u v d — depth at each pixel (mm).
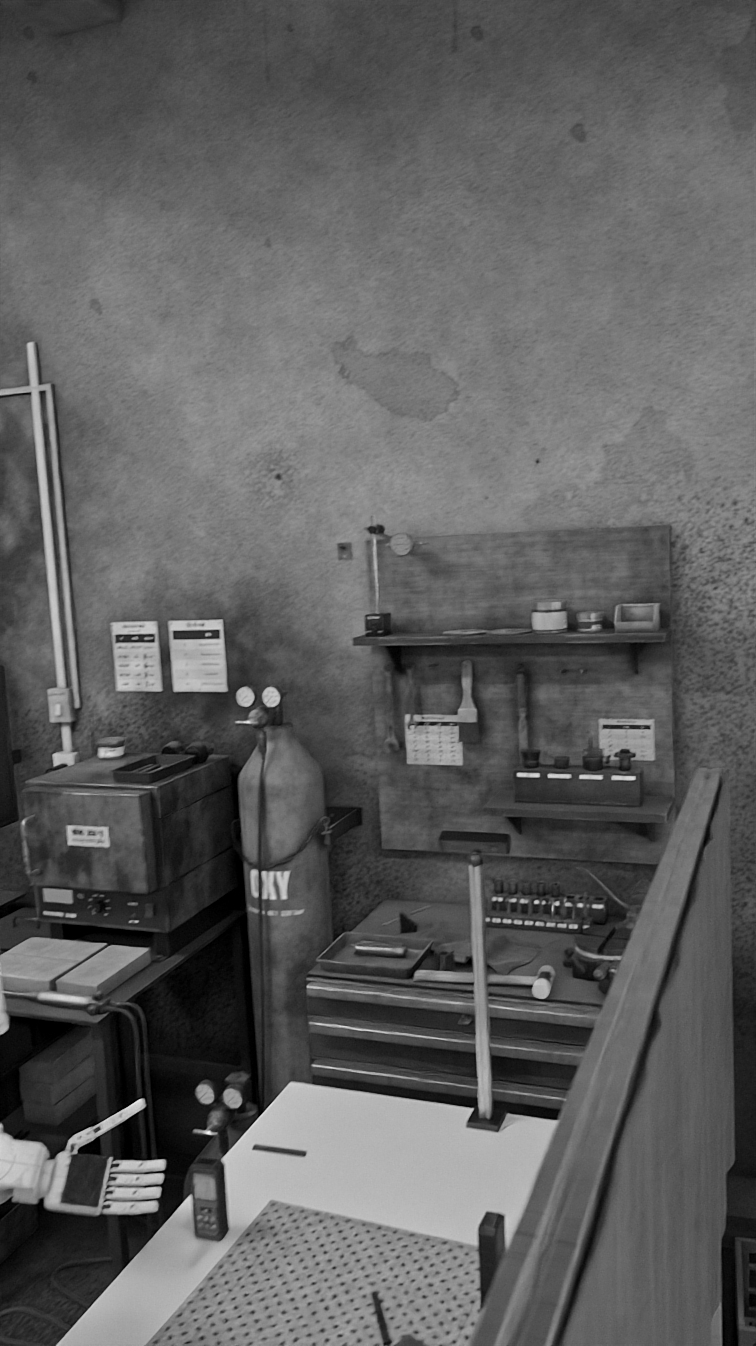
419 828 2874
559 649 2676
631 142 2482
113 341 3019
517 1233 646
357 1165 1881
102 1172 1668
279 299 2832
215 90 2812
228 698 3051
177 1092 3305
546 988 2269
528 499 2679
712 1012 1426
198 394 2951
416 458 2763
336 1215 1739
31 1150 1633
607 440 2593
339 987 2408
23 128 3024
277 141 2774
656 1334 900
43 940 2821
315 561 2900
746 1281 2501
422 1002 2330
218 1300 1559
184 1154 3316
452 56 2593
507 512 2702
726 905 1738
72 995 2492
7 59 3011
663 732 2616
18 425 3167
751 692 2560
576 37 2491
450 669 2782
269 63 2752
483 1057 1974
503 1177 1824
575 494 2637
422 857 2913
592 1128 756
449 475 2740
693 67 2416
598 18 2470
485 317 2653
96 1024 2415
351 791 2959
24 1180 1604
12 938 3009
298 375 2843
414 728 2838
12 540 3231
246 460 2929
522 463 2672
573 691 2679
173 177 2887
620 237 2519
